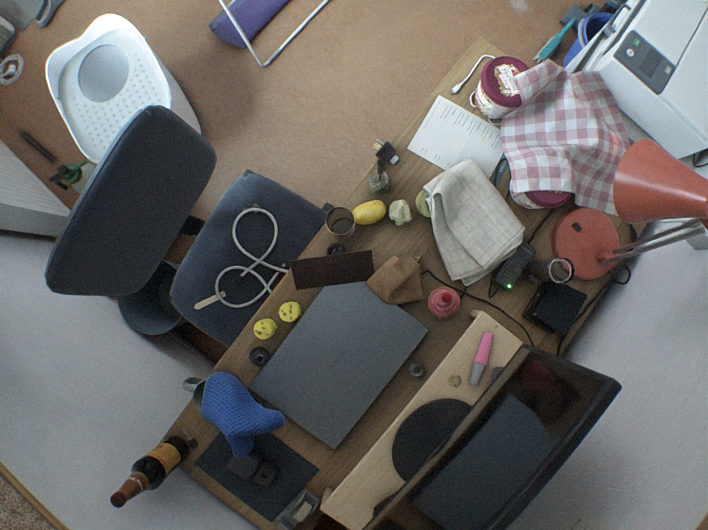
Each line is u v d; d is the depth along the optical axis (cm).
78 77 134.7
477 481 53.0
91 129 133.5
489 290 92.2
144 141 73.9
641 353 71.8
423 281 92.7
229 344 116.4
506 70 82.7
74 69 134.3
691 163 92.7
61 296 121.3
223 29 161.2
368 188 93.3
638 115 89.5
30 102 169.4
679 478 46.1
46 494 59.4
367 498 82.6
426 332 89.5
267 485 88.7
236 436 73.9
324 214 118.1
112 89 162.3
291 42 170.0
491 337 82.6
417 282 90.7
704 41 78.6
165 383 125.5
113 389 102.4
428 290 92.6
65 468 67.9
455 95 94.1
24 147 168.7
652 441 55.2
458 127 93.8
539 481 43.4
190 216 116.5
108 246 80.4
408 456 81.8
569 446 43.6
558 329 85.9
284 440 91.4
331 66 169.6
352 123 168.8
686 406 53.5
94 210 71.2
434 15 170.5
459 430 70.0
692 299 67.3
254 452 90.6
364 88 169.3
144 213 86.4
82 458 73.6
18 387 75.6
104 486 71.6
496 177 93.0
